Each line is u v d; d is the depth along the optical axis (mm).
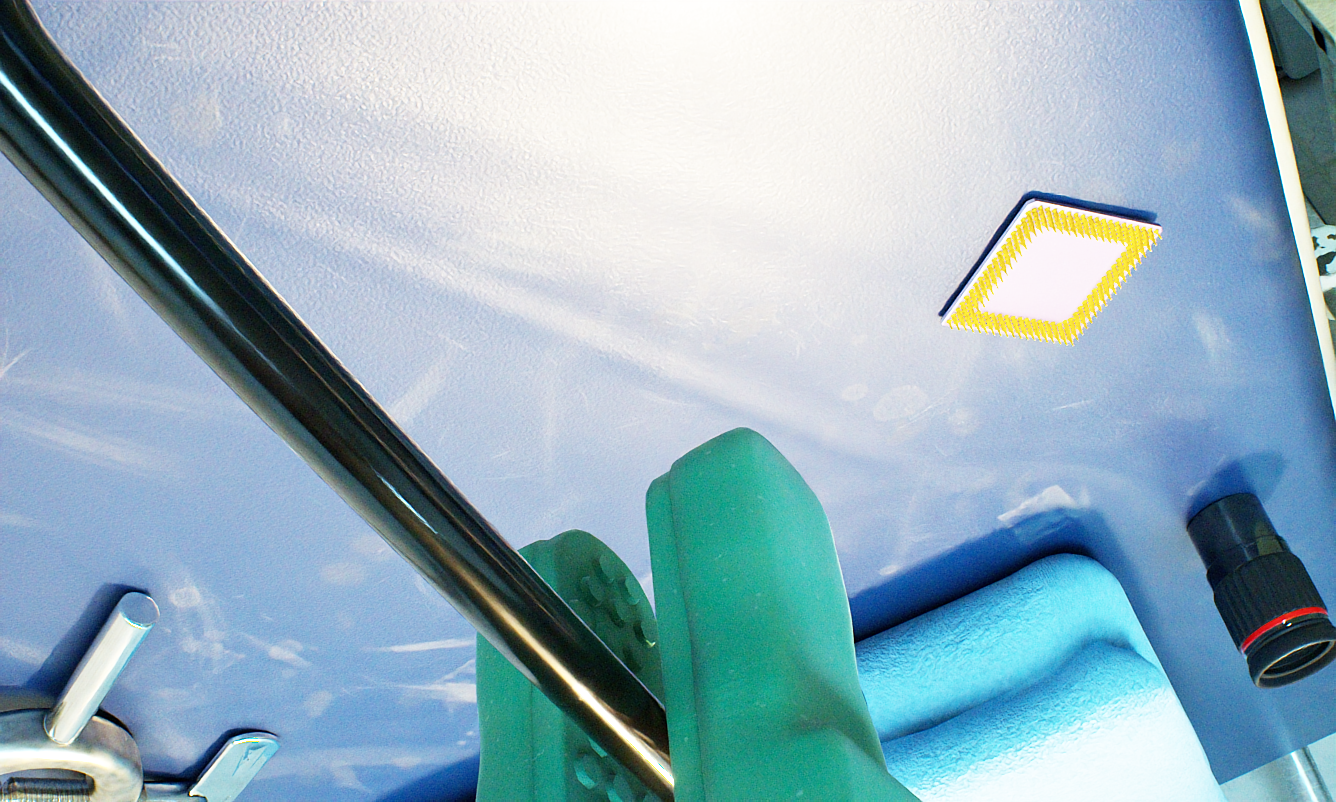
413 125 291
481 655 121
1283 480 506
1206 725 715
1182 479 486
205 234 71
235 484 376
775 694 97
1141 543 519
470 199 312
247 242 308
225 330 73
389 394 360
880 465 433
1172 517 508
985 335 393
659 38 287
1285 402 461
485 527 89
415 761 539
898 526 468
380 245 317
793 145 319
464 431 379
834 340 379
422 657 473
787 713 96
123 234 68
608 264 337
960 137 327
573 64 287
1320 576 588
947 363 399
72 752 434
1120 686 459
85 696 415
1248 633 477
